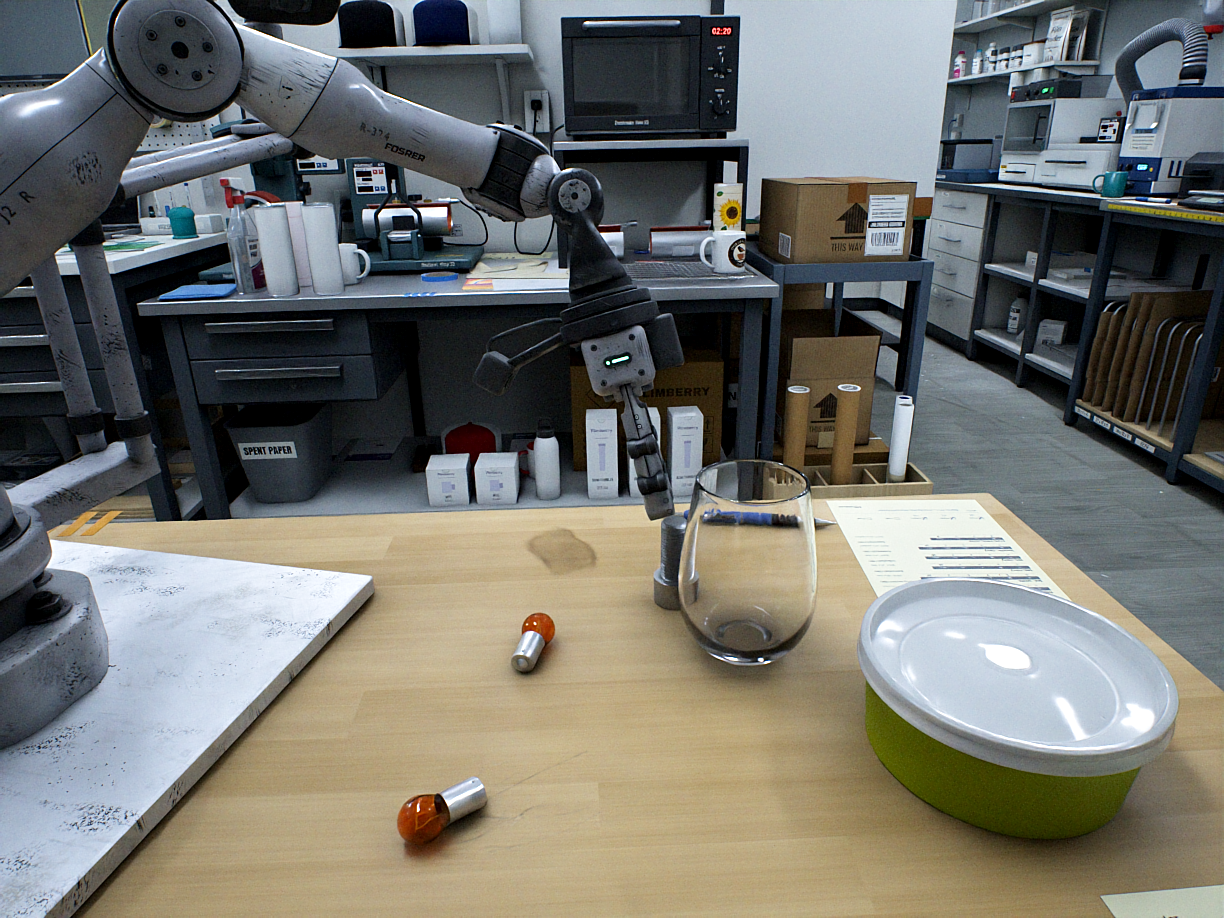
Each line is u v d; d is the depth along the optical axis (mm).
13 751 413
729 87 1995
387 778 414
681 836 375
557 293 1820
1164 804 385
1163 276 3516
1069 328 3794
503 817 388
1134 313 2828
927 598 472
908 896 342
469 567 622
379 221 2140
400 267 2084
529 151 501
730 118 2023
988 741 347
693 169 2446
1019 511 2467
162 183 567
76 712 442
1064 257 3665
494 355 542
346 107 437
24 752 412
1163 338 2743
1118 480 2674
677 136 2407
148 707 445
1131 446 2967
